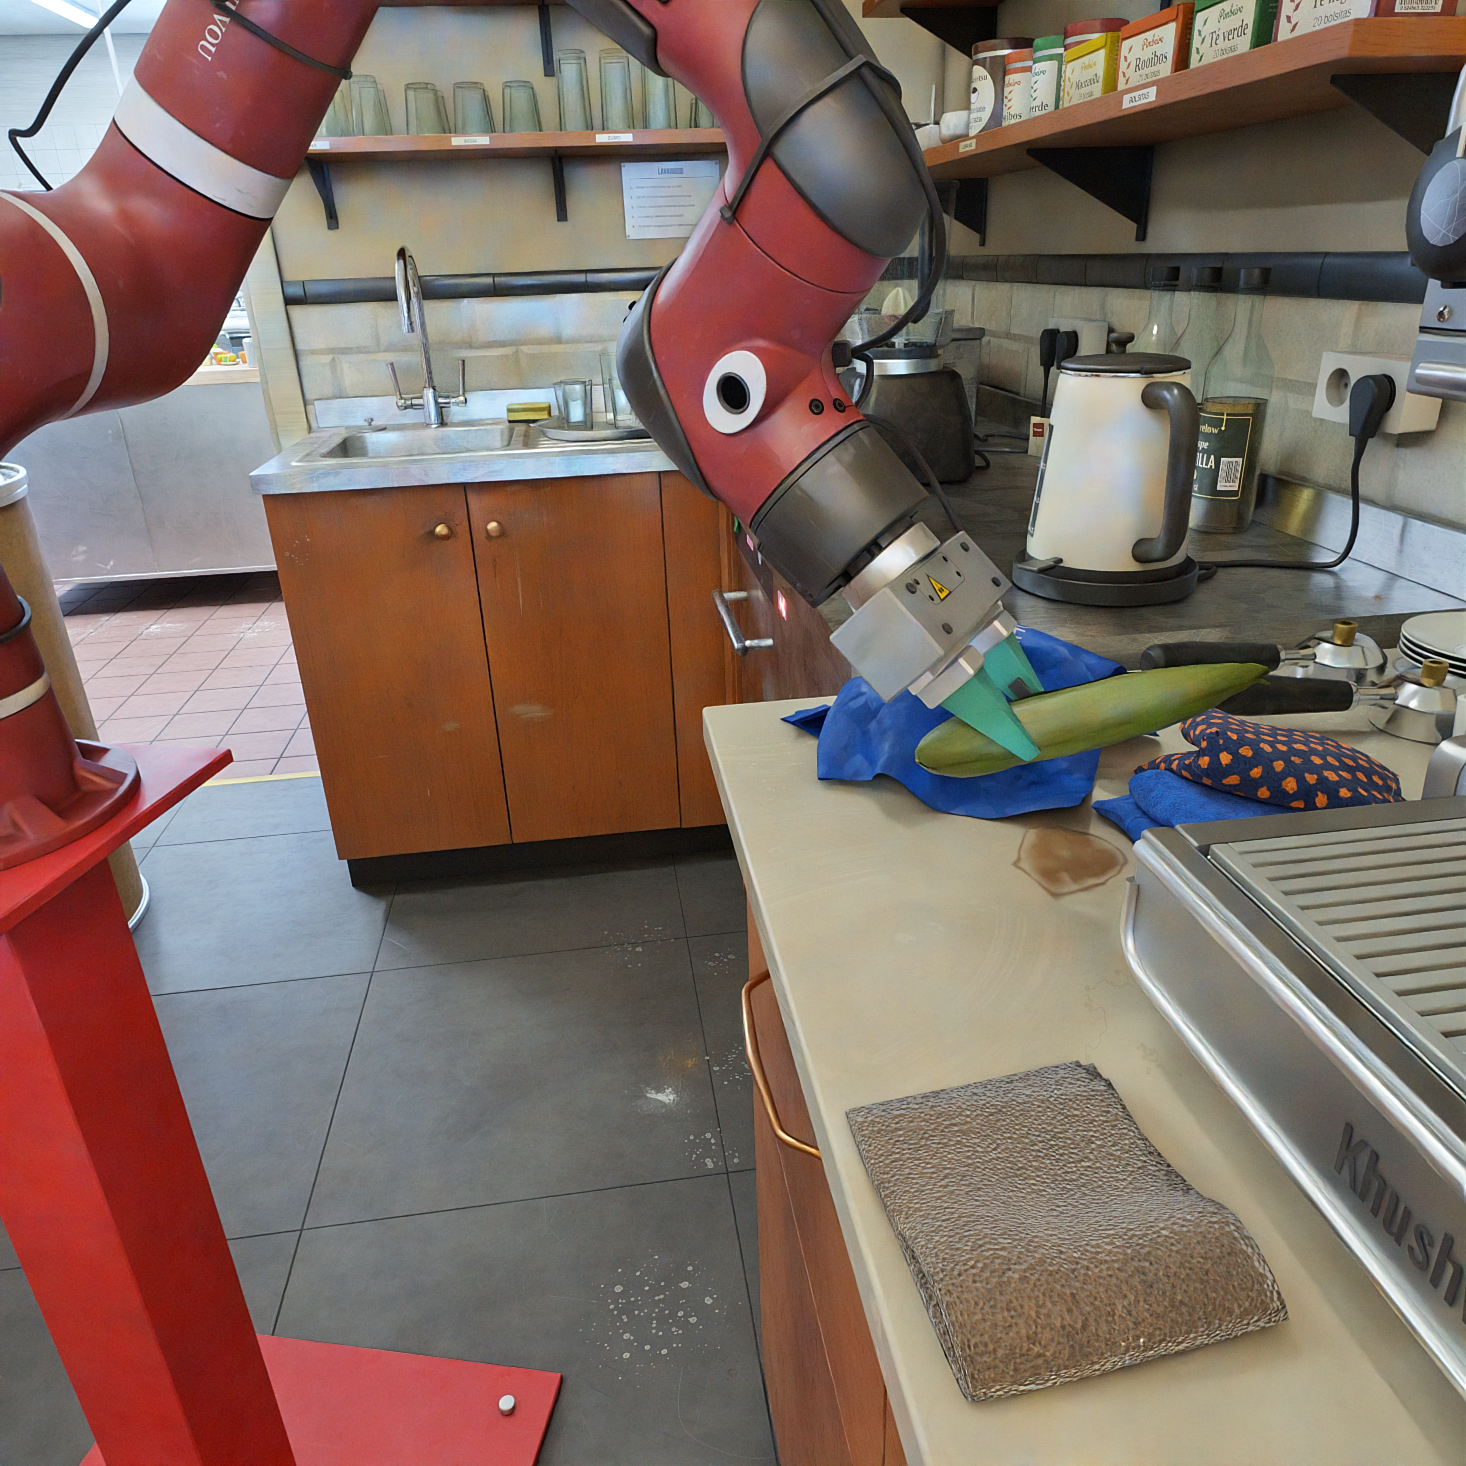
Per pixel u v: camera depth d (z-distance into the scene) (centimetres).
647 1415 124.4
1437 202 34.5
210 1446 94.3
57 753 72.2
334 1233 149.4
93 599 448.1
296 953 211.0
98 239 66.0
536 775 221.2
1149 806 67.3
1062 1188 42.4
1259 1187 43.1
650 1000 193.9
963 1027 52.5
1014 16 194.3
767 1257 106.0
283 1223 151.3
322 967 206.5
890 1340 37.8
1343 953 39.2
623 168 230.0
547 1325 135.4
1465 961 38.7
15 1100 77.5
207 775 79.9
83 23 671.2
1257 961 39.9
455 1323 136.1
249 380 395.9
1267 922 41.6
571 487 199.1
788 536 54.5
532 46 219.3
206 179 69.4
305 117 70.3
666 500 202.7
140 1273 84.8
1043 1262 37.8
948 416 155.5
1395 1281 34.3
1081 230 176.1
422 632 206.1
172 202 69.7
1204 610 101.9
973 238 223.2
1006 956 57.7
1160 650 85.6
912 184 45.7
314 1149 163.8
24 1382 130.8
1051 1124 45.7
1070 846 67.7
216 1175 159.8
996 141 148.5
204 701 336.9
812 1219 73.8
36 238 61.1
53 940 74.9
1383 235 111.0
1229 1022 42.7
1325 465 122.7
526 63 220.3
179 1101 88.7
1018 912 61.4
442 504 197.1
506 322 239.2
